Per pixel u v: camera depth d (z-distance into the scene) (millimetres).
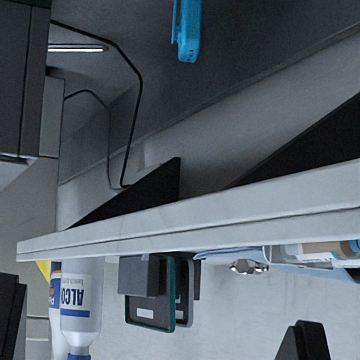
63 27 968
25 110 646
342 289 683
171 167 1101
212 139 1003
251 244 351
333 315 695
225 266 937
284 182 322
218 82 919
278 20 772
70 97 1292
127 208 1062
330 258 338
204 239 404
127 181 1378
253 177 522
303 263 390
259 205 344
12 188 1145
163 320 677
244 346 872
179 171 1108
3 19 634
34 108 651
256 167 530
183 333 1060
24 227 1155
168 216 462
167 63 1112
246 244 356
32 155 650
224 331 928
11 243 1144
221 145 972
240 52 861
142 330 1238
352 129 574
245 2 855
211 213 397
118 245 565
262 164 527
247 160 895
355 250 319
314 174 298
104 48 1058
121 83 1272
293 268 584
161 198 1092
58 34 1023
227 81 892
